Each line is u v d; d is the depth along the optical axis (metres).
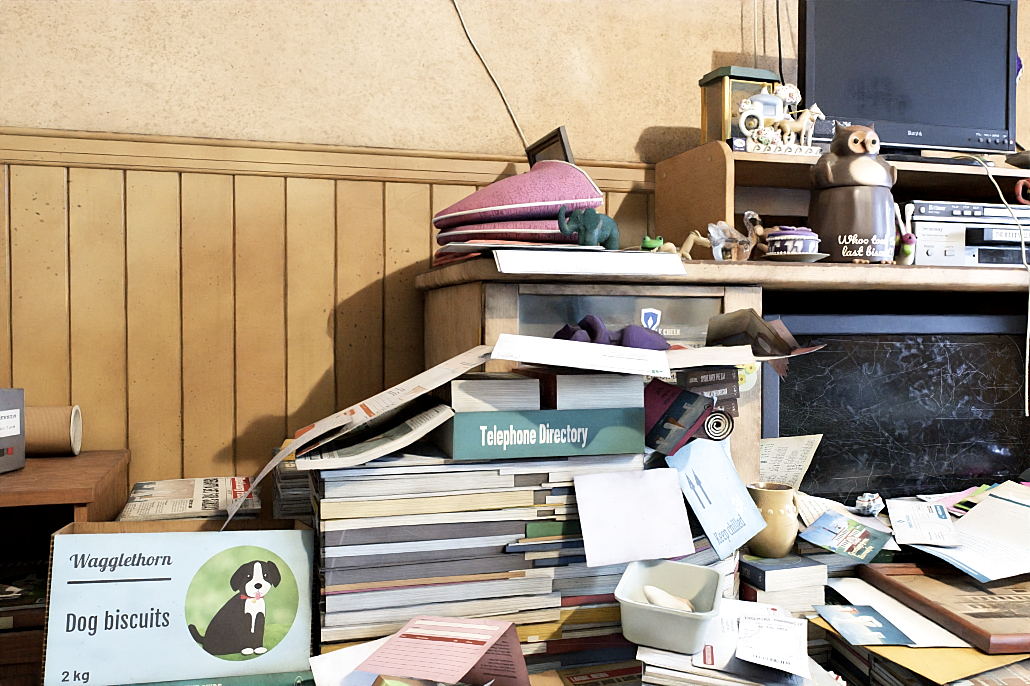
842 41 1.795
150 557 1.040
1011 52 1.910
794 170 1.743
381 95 1.812
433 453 1.173
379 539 1.107
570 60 1.924
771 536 1.339
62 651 0.997
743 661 1.007
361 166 1.786
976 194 2.064
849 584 1.385
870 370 1.699
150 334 1.688
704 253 1.692
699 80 1.817
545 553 1.168
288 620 1.085
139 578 1.033
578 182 1.524
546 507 1.169
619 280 1.384
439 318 1.669
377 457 1.064
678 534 1.169
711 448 1.268
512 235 1.477
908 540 1.474
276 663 1.075
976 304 2.107
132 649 1.022
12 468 1.398
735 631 1.091
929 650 1.163
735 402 1.349
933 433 1.735
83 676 1.001
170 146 1.684
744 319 1.283
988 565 1.393
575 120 1.931
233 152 1.717
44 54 1.636
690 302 1.690
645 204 1.969
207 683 1.045
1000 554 1.433
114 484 1.533
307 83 1.770
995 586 1.402
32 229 1.627
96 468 1.439
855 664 1.264
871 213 1.538
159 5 1.690
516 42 1.889
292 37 1.760
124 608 1.024
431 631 1.049
